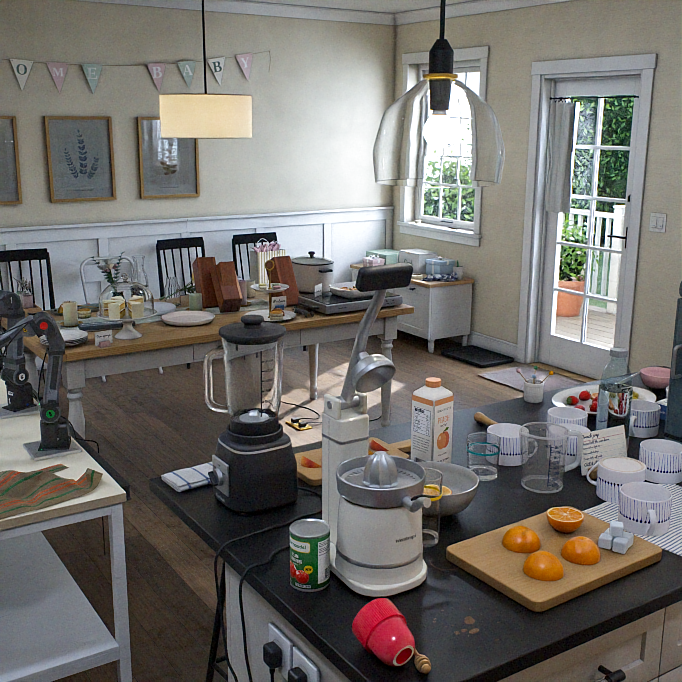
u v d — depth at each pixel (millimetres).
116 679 2851
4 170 5929
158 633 3104
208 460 4670
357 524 1585
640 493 1919
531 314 6474
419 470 1658
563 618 1532
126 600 2619
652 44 5318
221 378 6142
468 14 6610
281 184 7097
